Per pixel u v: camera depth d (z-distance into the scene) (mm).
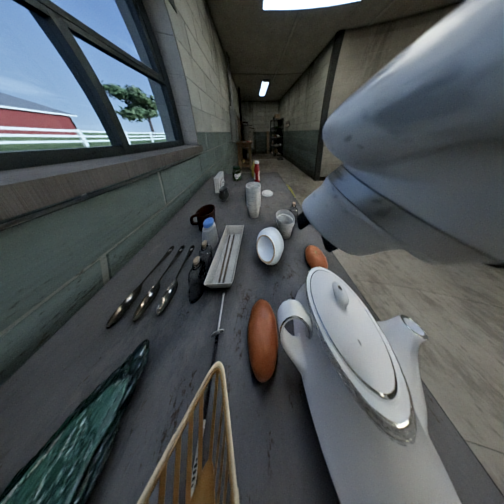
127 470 241
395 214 87
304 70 2929
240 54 2290
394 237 90
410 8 1939
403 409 183
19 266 317
